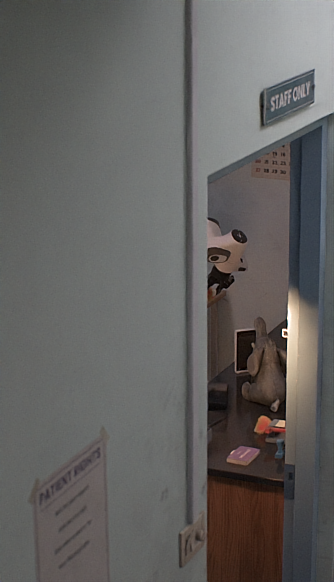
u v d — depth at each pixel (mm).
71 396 2829
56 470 2803
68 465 2847
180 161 3176
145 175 3023
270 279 6820
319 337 4376
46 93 2609
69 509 2871
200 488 3494
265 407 5243
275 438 4928
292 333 4409
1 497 2621
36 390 2698
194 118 3184
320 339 4387
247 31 3445
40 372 2705
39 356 2695
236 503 4745
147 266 3081
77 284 2801
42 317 2689
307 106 3889
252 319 6911
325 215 4300
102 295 2904
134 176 2976
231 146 3432
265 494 4692
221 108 3352
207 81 3261
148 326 3119
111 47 2819
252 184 6734
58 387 2776
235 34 3380
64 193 2713
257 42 3511
